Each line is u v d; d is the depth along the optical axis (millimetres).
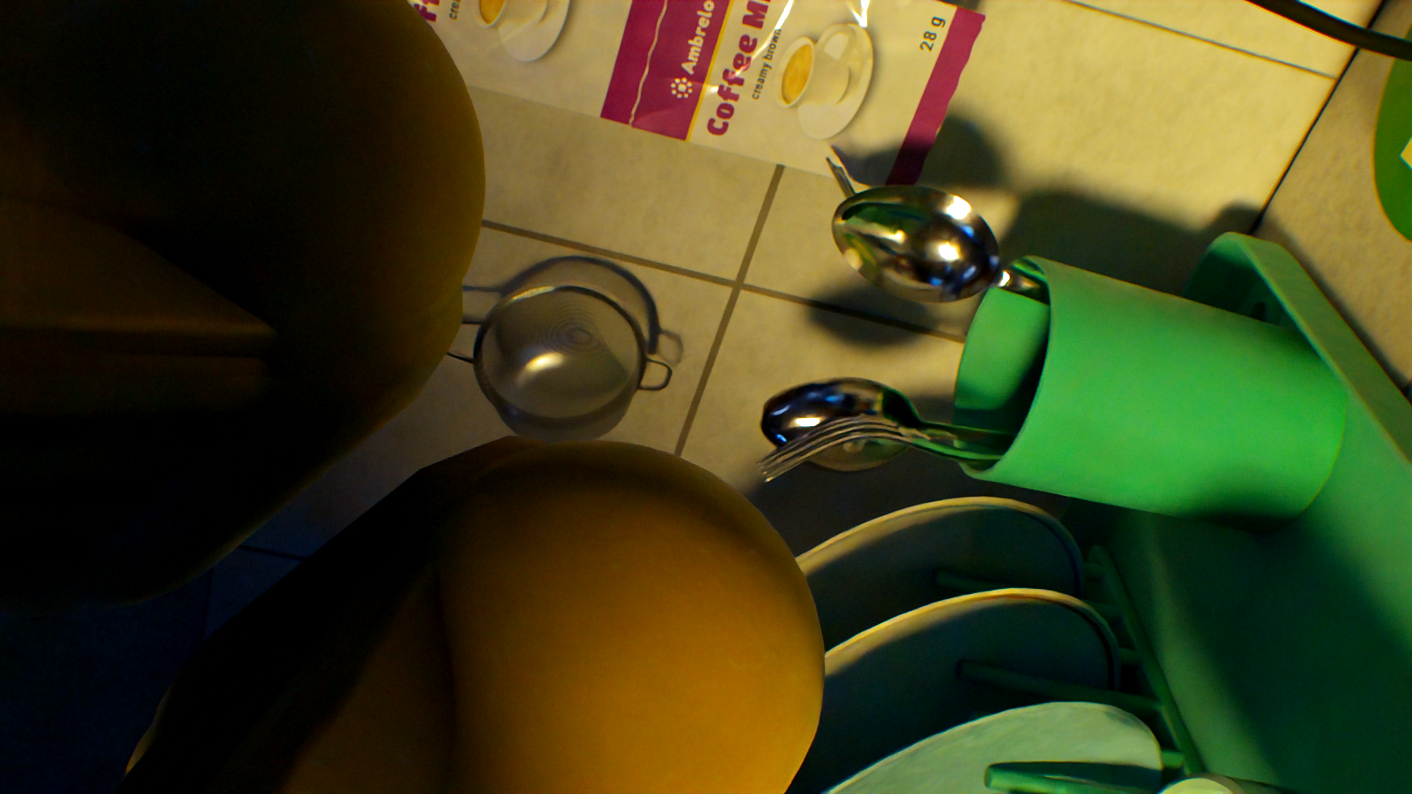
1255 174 616
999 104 595
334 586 62
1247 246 577
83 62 54
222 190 54
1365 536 506
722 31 521
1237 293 614
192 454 62
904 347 663
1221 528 592
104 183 53
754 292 645
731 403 679
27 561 64
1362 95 575
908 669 576
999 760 537
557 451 59
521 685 53
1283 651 537
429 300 60
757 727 56
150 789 58
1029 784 535
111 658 783
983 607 551
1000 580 652
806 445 529
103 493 62
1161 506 544
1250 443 522
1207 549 599
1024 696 622
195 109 53
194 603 761
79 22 56
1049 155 609
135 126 53
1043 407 507
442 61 59
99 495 62
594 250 631
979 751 521
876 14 520
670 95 536
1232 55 585
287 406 60
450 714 53
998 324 577
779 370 669
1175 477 527
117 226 53
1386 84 493
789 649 57
